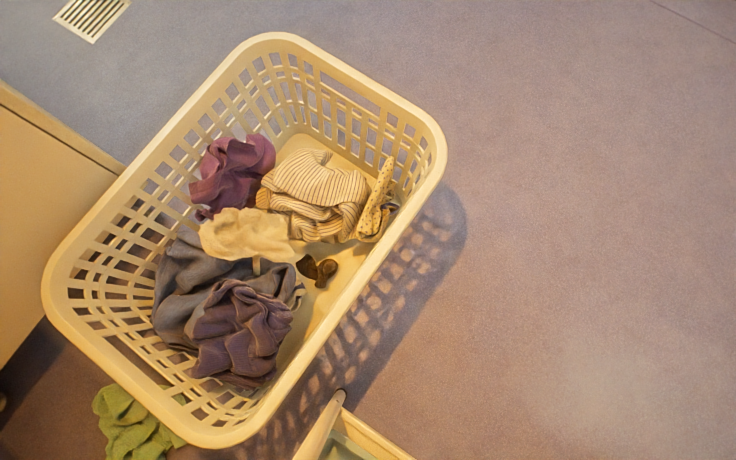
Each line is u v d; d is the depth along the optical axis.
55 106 0.876
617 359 0.721
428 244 0.780
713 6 0.898
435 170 0.549
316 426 0.438
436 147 0.559
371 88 0.582
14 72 0.901
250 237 0.589
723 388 0.704
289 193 0.654
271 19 0.916
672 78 0.855
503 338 0.735
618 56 0.871
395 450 0.570
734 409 0.695
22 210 0.510
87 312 0.764
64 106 0.875
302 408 0.714
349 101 0.642
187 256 0.629
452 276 0.764
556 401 0.707
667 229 0.776
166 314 0.619
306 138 0.836
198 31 0.913
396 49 0.888
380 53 0.887
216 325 0.560
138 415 0.676
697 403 0.699
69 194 0.560
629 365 0.718
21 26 0.932
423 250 0.778
